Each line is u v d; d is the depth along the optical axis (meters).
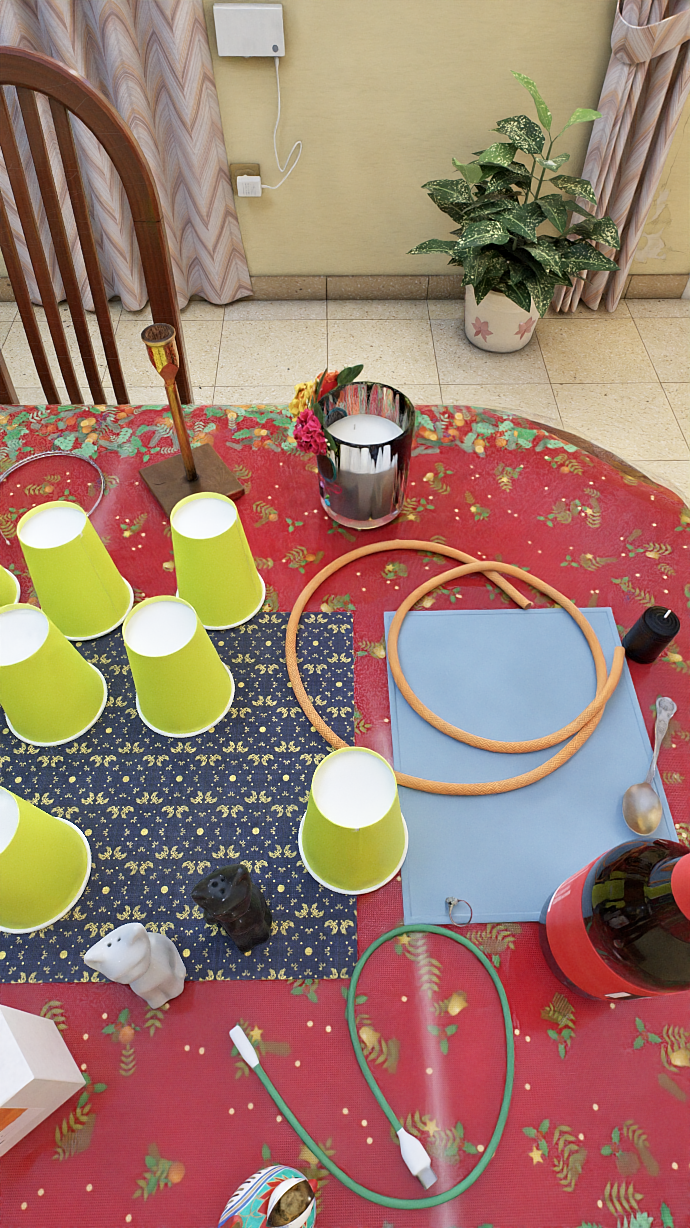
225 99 1.903
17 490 0.810
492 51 1.835
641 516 0.795
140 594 0.728
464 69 1.864
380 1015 0.516
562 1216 0.454
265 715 0.650
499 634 0.704
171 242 2.131
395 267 2.297
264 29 1.753
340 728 0.644
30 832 0.490
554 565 0.759
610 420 2.044
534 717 0.653
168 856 0.577
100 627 0.689
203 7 1.743
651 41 1.696
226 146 1.995
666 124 1.879
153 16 1.709
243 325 2.282
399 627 0.699
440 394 2.100
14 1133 0.451
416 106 1.930
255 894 0.515
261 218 2.158
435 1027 0.513
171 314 1.050
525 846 0.585
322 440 0.674
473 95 1.913
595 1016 0.518
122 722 0.644
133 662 0.571
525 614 0.719
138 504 0.800
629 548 0.773
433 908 0.557
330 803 0.497
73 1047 0.502
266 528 0.783
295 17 1.765
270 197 2.109
